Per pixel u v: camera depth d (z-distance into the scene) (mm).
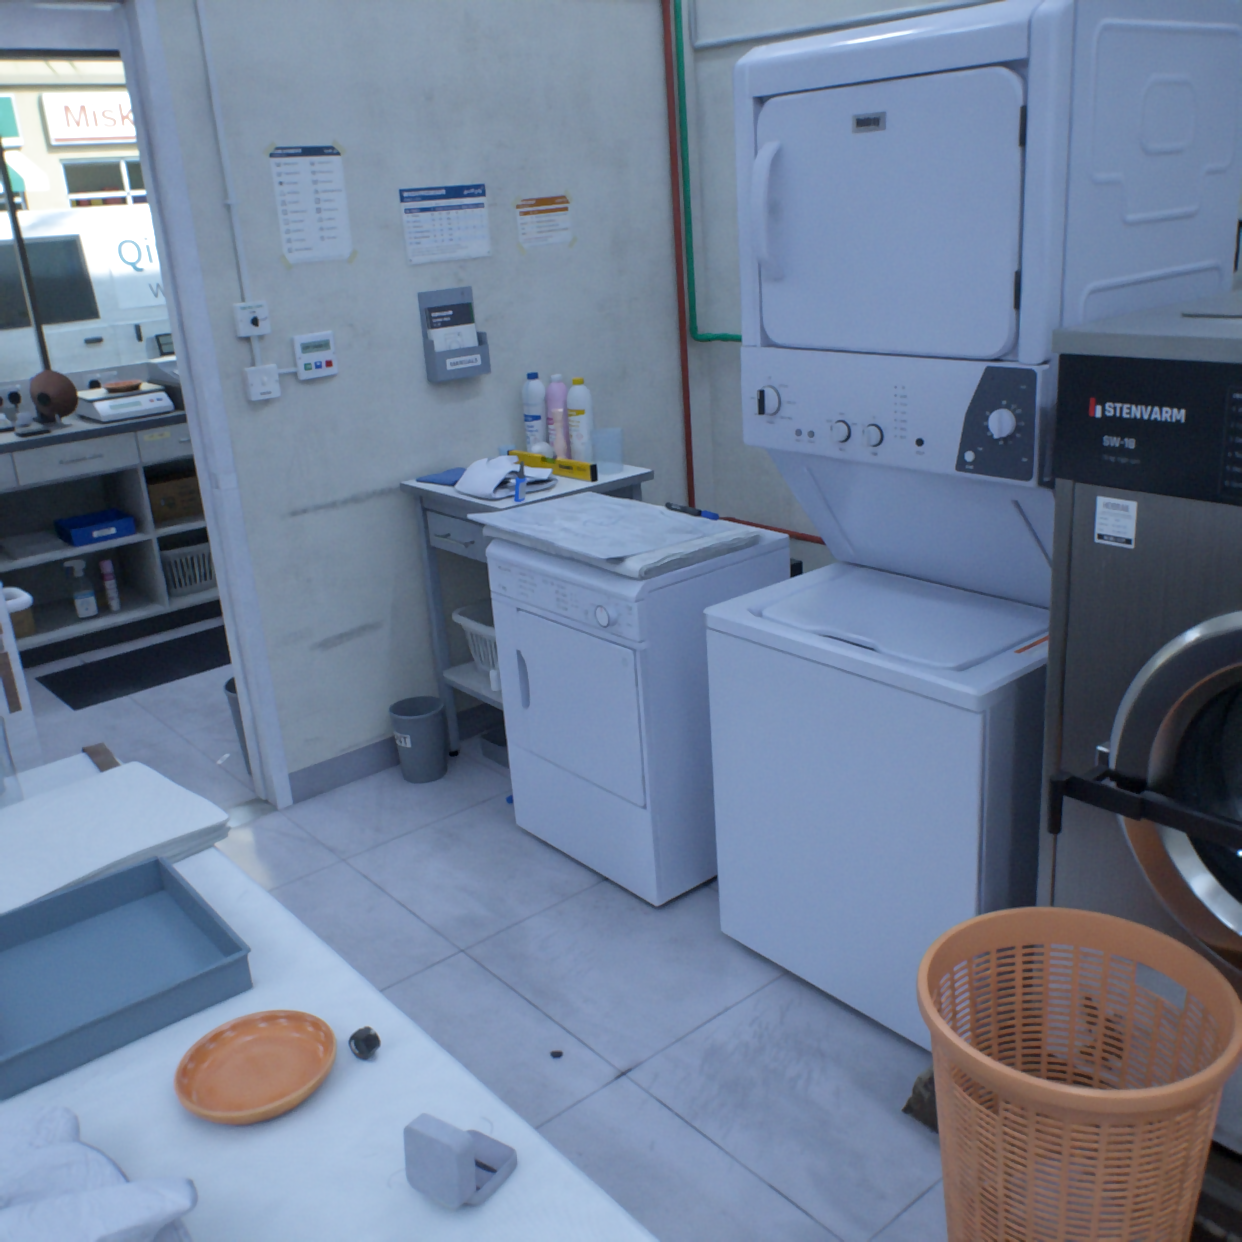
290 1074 1243
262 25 3182
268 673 3564
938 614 2466
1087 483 1848
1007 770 2208
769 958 2750
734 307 4244
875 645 2345
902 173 2117
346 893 3204
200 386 3286
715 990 2712
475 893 3160
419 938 2984
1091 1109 1531
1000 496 2230
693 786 2994
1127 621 1854
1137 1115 1547
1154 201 2123
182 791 1812
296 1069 1250
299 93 3279
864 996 2535
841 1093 2381
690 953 2849
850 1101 2359
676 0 3953
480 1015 2686
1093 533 1860
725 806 2730
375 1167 1129
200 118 3131
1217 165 2230
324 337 3445
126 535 5203
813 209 2286
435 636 3814
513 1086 2464
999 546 2371
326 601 3642
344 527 3629
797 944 2660
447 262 3665
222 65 3139
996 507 2268
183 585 5481
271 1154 1153
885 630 2401
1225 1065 1561
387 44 3406
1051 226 1946
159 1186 996
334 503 3592
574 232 3932
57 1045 1274
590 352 4071
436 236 3619
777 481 4300
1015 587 2460
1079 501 1864
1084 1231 1633
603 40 3852
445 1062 1259
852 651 2315
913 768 2266
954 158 2032
